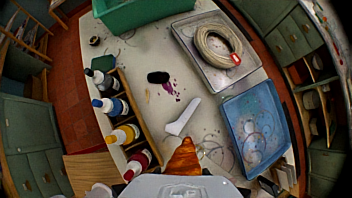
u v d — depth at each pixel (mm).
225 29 394
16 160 402
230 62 371
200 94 400
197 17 426
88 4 1531
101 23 469
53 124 1063
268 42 1192
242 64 413
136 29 453
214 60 380
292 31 770
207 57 386
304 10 501
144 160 281
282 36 939
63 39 1444
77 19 1510
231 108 385
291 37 809
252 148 357
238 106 386
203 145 371
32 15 922
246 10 1243
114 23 372
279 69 1252
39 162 646
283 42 963
